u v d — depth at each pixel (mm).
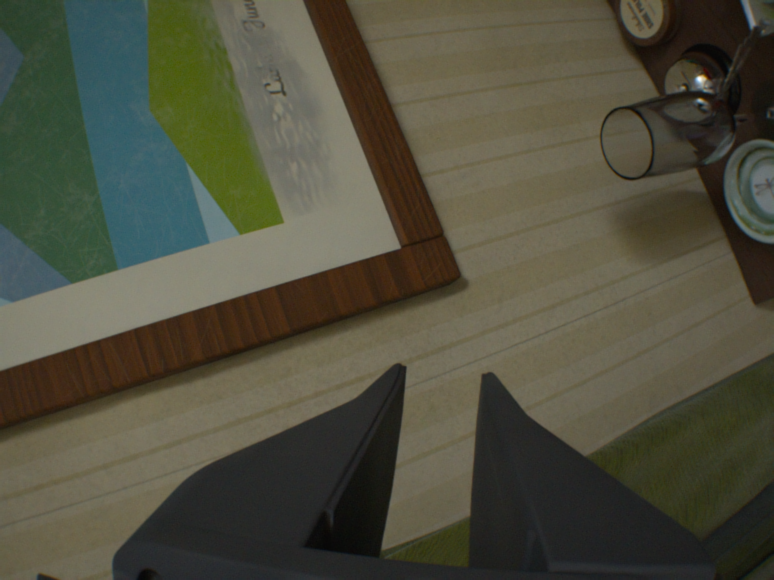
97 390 373
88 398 372
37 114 416
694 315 560
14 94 414
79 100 429
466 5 581
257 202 450
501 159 539
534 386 488
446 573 61
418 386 460
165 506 69
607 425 498
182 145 444
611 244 550
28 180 402
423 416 455
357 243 464
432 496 440
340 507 78
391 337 465
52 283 390
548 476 86
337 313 434
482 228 513
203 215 435
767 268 560
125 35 454
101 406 390
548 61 591
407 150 487
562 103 580
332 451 90
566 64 598
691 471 332
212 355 402
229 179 448
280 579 59
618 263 547
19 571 342
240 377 424
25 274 386
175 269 419
